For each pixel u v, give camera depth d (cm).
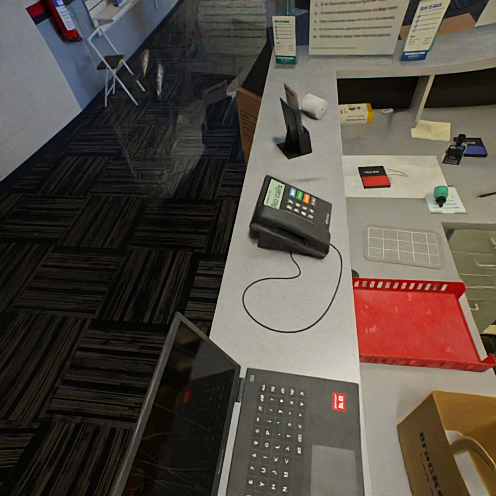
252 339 71.9
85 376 196.8
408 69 151.4
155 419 44.9
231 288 81.0
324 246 80.2
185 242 259.9
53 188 319.3
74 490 162.8
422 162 150.2
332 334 71.3
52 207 300.9
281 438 57.9
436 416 62.2
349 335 70.8
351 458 55.3
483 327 179.3
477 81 170.0
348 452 55.9
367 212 132.9
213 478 53.3
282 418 60.0
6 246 273.1
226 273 84.1
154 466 43.4
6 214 299.5
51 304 232.2
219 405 57.9
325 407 60.6
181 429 48.8
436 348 95.2
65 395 190.7
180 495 46.6
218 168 319.8
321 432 58.1
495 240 130.3
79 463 168.9
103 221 283.3
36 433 179.9
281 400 61.9
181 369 51.0
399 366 93.2
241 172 312.9
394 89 176.4
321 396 61.9
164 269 244.0
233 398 62.2
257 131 126.7
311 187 103.1
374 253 118.9
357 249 121.1
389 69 152.3
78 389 192.2
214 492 53.0
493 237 129.3
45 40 346.2
